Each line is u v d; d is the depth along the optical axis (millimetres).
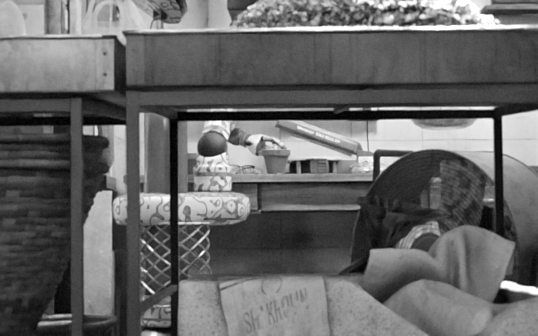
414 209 3649
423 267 3022
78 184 2690
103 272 5838
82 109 2704
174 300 3900
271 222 6449
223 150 5587
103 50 2669
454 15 2874
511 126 6471
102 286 5836
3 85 2668
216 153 5574
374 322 2768
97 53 2669
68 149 2768
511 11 6392
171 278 3902
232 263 6442
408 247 4560
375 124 6467
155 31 2681
